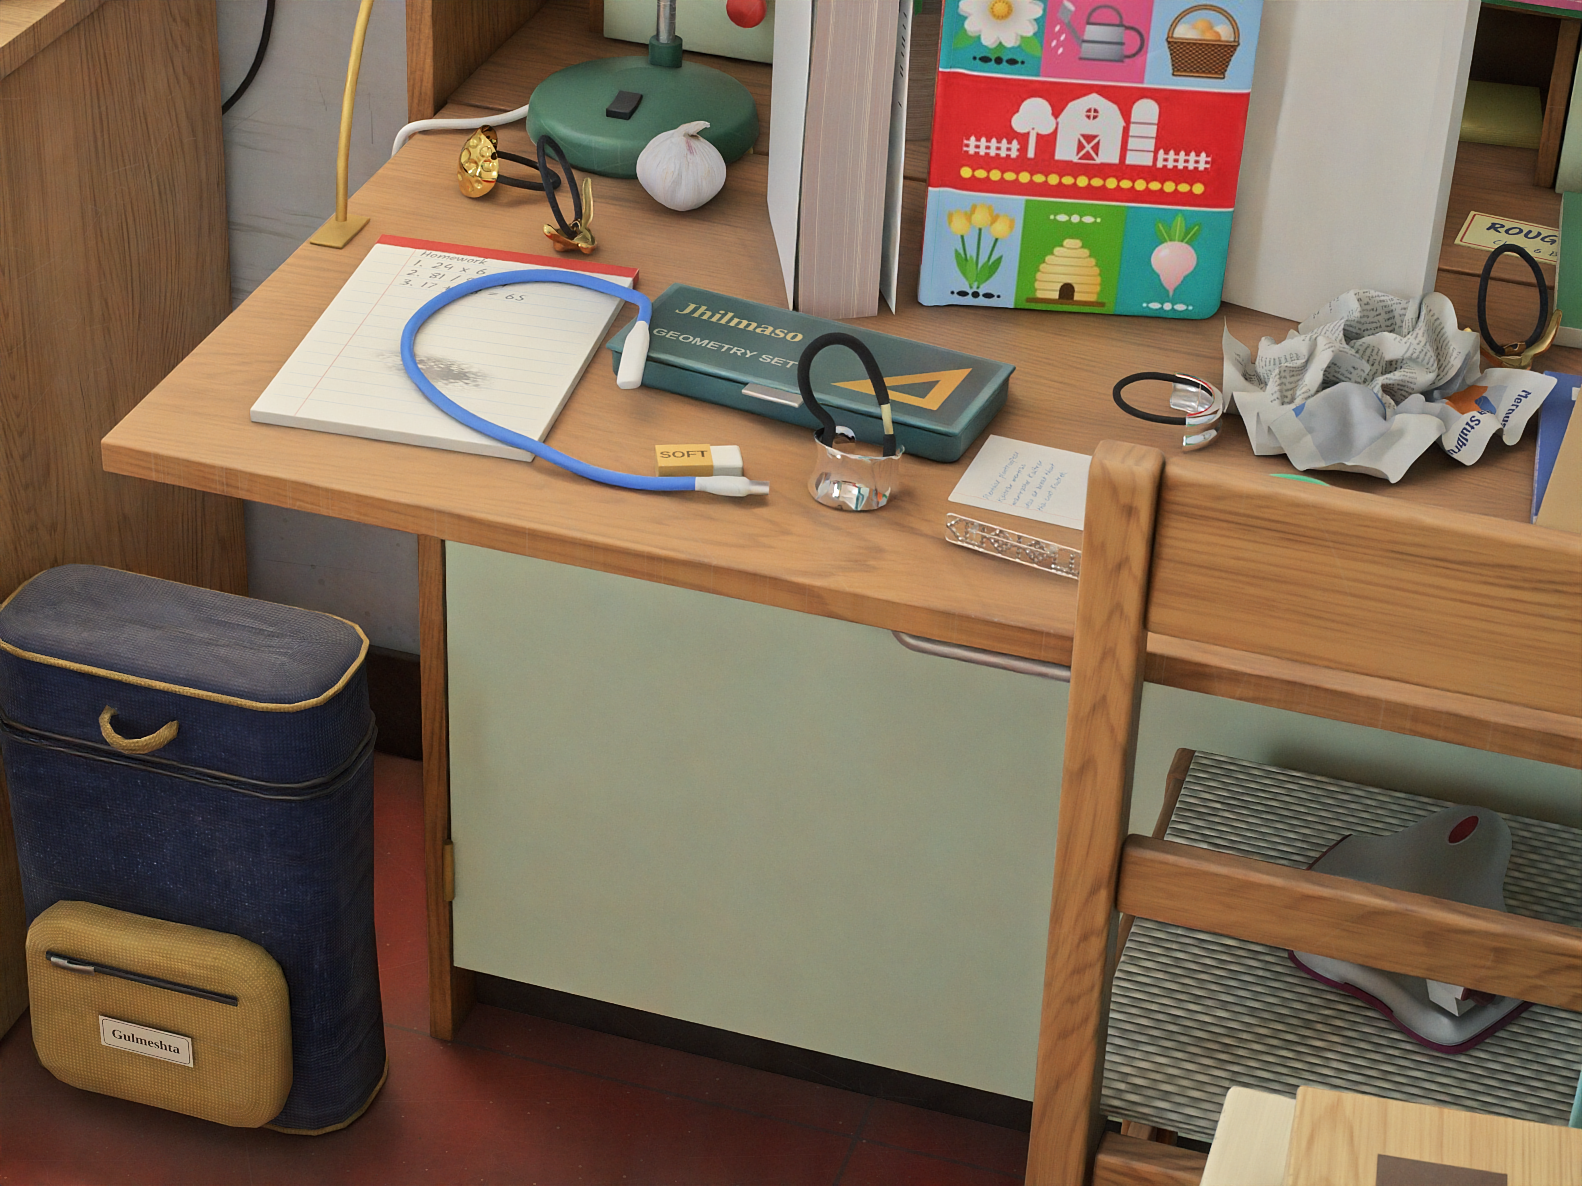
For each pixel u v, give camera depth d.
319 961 2.172
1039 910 2.125
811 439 1.628
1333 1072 1.687
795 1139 2.275
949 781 2.094
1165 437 1.646
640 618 2.102
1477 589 1.369
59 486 2.231
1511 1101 1.673
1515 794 1.970
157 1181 2.209
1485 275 1.702
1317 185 1.720
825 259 1.722
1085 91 1.686
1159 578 1.413
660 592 2.087
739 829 2.166
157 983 2.162
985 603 1.503
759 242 1.818
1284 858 1.846
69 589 2.144
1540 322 1.725
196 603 2.136
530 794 2.206
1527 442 1.659
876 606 1.508
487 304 1.724
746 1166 2.249
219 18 2.358
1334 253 1.733
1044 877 2.110
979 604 1.502
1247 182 1.739
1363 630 1.396
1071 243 1.734
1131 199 1.719
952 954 2.166
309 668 2.076
